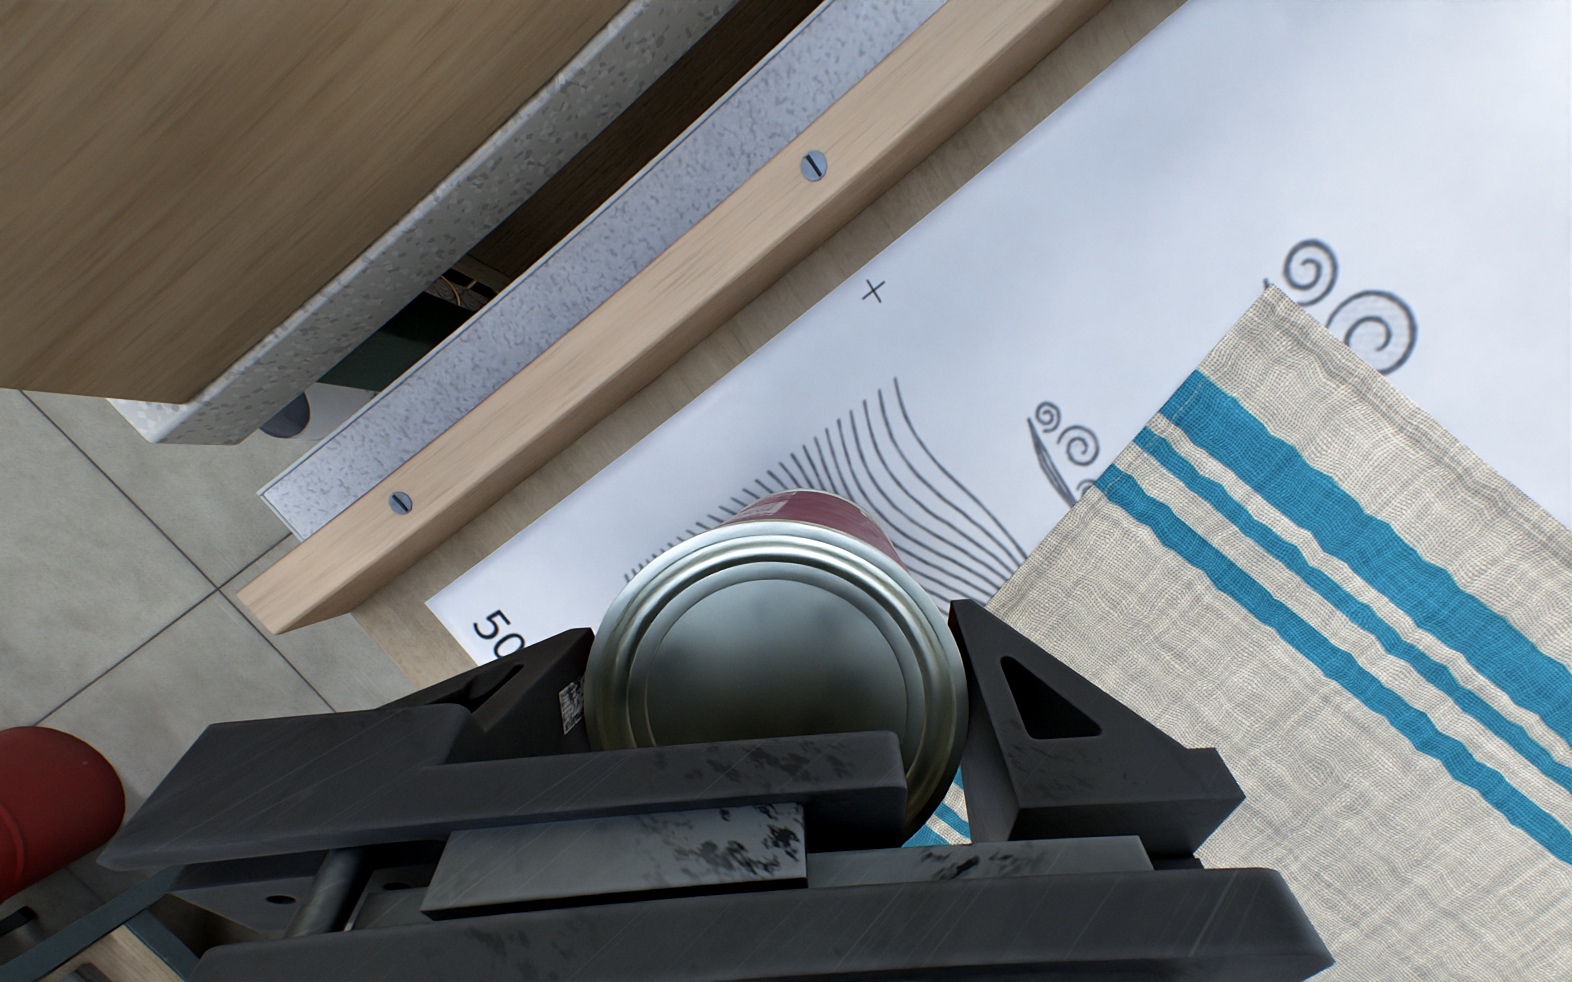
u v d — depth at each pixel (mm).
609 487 219
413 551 213
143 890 1076
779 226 171
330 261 194
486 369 224
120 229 152
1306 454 204
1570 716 218
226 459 1018
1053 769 94
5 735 1098
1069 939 55
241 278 181
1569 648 213
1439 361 198
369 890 79
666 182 208
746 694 116
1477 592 211
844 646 113
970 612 120
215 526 1043
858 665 113
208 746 77
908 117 164
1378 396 199
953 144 191
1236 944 55
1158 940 55
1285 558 211
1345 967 243
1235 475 206
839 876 68
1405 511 206
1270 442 204
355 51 147
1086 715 100
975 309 200
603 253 214
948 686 112
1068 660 223
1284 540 210
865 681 114
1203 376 200
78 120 130
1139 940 55
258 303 192
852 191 175
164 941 1067
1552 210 188
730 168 206
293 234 179
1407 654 216
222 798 72
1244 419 203
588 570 226
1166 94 186
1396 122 185
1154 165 190
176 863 70
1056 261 196
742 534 106
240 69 137
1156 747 95
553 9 168
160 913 1210
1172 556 213
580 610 229
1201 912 57
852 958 55
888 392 207
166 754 1138
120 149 138
